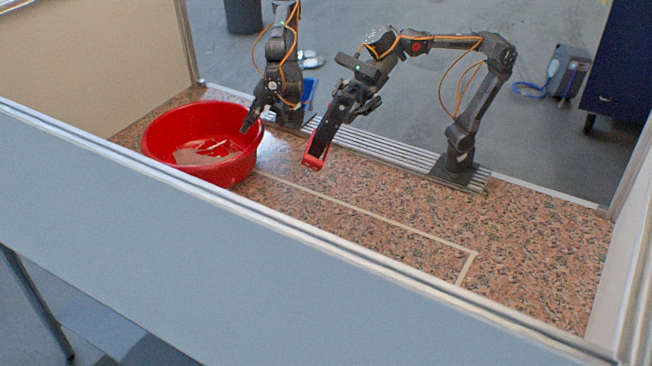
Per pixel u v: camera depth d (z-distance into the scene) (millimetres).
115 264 1152
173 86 2120
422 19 4450
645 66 2698
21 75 1569
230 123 1863
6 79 1534
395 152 1770
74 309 1965
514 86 3496
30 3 1493
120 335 1874
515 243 1485
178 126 1830
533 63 3818
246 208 796
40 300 1840
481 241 1493
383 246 1487
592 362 582
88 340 1861
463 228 1534
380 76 1260
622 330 613
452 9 4597
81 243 1189
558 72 3358
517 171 2885
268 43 1513
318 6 4715
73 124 1777
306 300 812
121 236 1047
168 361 1791
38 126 968
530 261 1433
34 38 1566
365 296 723
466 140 1571
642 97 2791
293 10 1668
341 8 4669
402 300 684
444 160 1721
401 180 1705
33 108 1635
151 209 911
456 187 1660
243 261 846
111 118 1906
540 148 3039
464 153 1616
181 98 2127
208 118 1863
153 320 1230
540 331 620
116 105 1906
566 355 590
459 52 3975
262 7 4726
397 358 770
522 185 1678
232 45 4152
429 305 661
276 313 888
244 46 4133
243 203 796
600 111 2949
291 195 1661
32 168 1088
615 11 2629
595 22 4329
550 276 1392
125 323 1912
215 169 1556
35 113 1002
